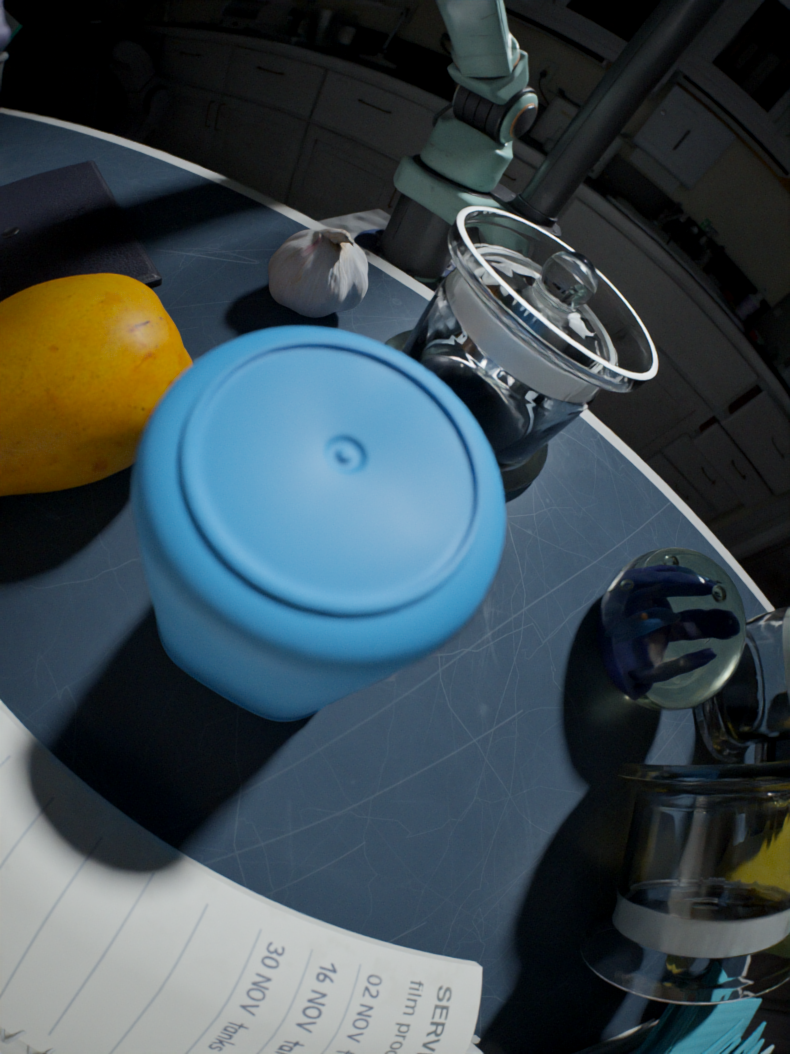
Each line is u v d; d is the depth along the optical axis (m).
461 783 0.126
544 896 0.112
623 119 0.266
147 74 0.816
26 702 0.084
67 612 0.102
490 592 0.166
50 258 0.143
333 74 0.942
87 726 0.090
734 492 1.371
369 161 1.188
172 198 0.205
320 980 0.053
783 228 0.983
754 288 1.243
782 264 1.094
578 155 0.316
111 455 0.098
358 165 1.219
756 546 1.324
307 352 0.052
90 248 0.155
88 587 0.108
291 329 0.054
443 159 0.350
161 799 0.090
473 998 0.059
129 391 0.091
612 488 0.234
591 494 0.222
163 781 0.093
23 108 1.428
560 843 0.126
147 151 0.226
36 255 0.141
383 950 0.067
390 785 0.118
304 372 0.051
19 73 1.099
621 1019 0.079
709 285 1.272
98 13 0.417
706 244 1.116
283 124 1.156
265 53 0.910
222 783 0.100
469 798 0.125
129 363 0.090
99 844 0.055
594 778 0.145
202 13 0.920
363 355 0.056
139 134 1.036
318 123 1.135
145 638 0.110
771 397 1.101
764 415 1.082
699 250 1.286
